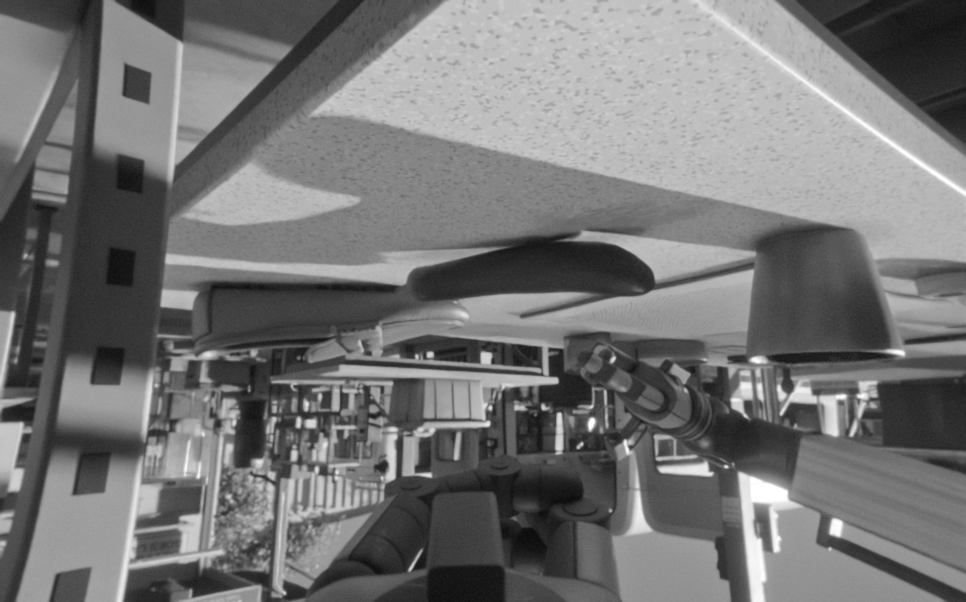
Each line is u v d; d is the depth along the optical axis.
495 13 0.234
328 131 0.325
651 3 0.231
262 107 0.347
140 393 0.246
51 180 2.698
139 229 0.254
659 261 0.584
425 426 2.911
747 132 0.331
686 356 1.106
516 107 0.301
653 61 0.266
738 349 1.244
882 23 1.025
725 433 0.732
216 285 0.666
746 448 0.709
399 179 0.386
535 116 0.310
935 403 1.583
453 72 0.272
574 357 1.009
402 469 7.664
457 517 0.133
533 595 0.134
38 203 2.966
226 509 18.672
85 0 0.264
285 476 8.897
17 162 0.420
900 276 0.656
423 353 7.929
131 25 0.266
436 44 0.252
